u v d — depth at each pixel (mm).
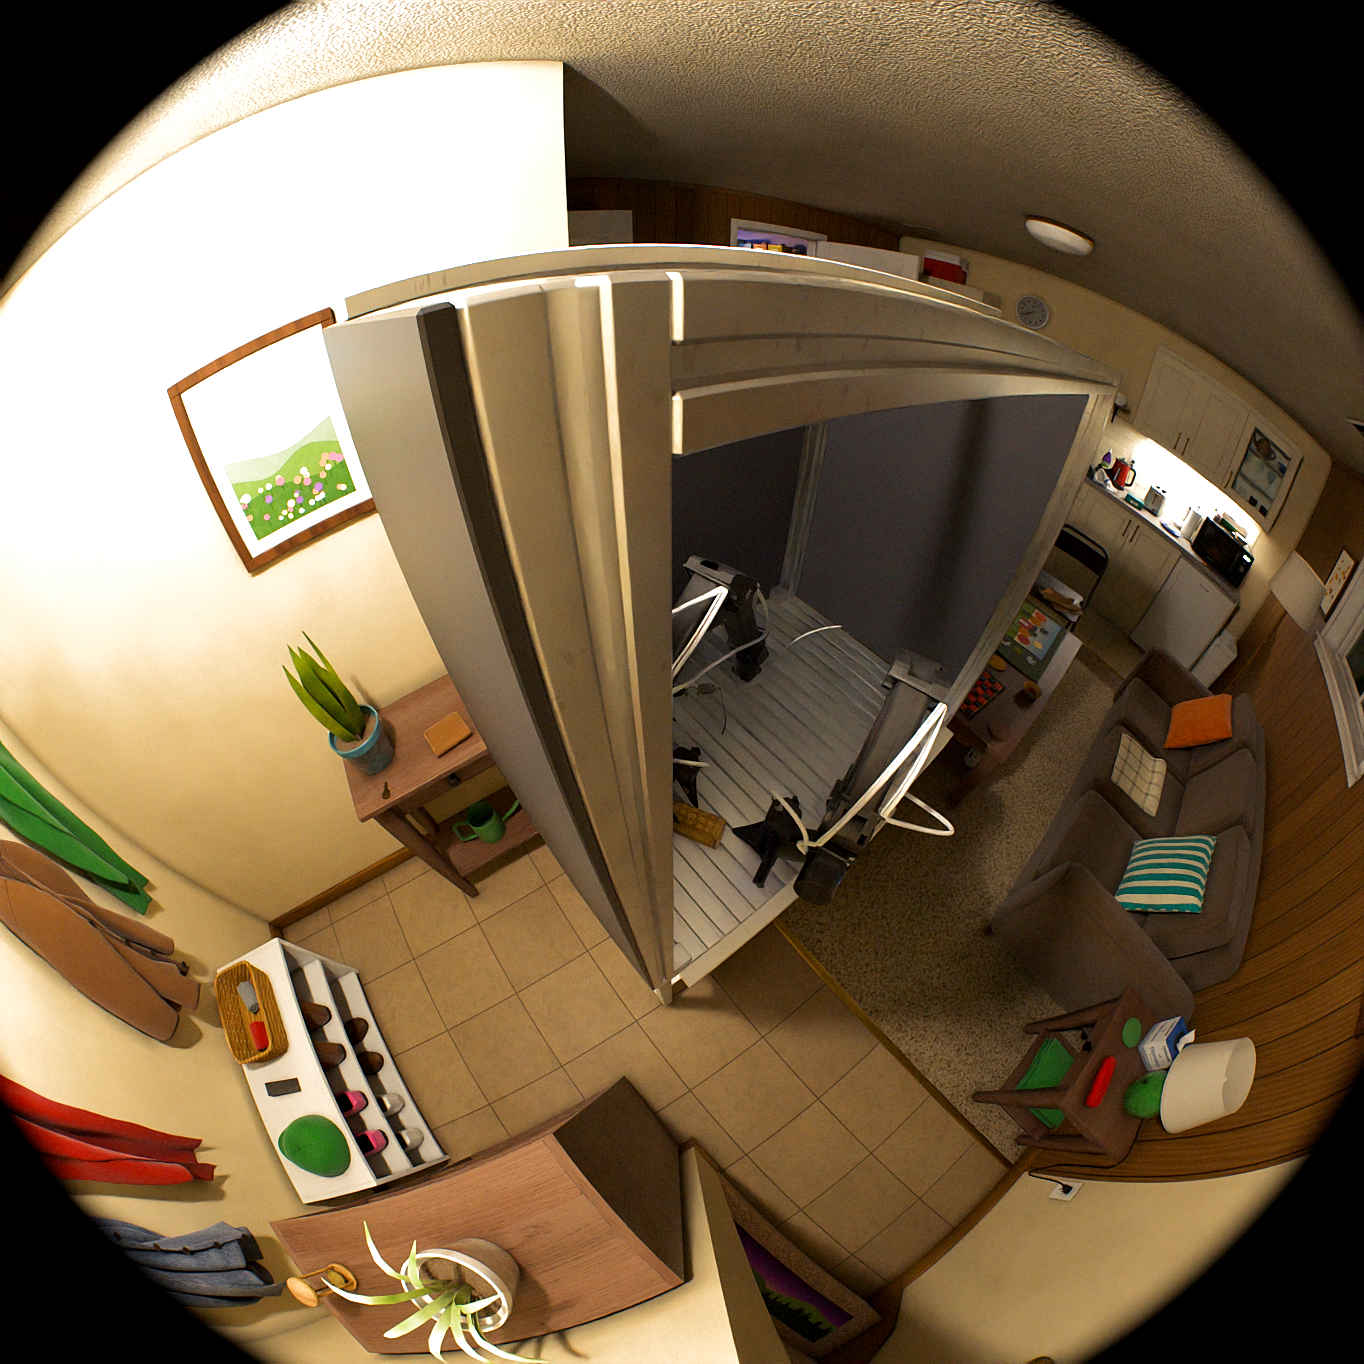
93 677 561
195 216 218
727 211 2083
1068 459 559
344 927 1513
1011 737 1588
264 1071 745
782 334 88
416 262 600
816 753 1021
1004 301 2483
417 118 345
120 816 741
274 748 1066
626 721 160
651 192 1794
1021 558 759
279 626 903
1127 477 2441
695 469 877
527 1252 318
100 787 660
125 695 654
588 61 367
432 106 336
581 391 81
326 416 697
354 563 953
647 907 343
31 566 317
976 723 1634
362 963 1430
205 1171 292
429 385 57
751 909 816
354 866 1561
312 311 542
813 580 1277
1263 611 1664
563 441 86
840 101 510
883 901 1638
